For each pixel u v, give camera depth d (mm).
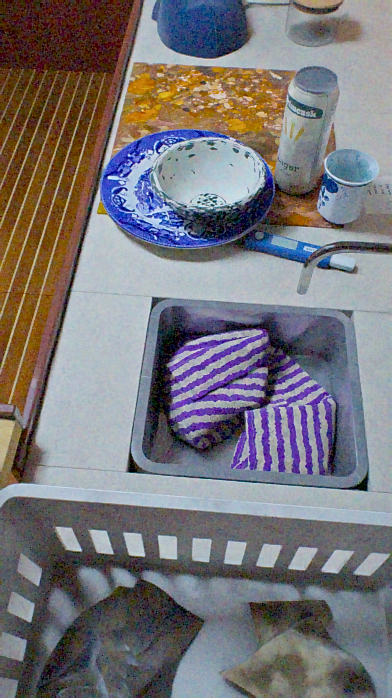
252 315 723
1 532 425
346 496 584
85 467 598
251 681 469
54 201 2122
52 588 528
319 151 765
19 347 1756
